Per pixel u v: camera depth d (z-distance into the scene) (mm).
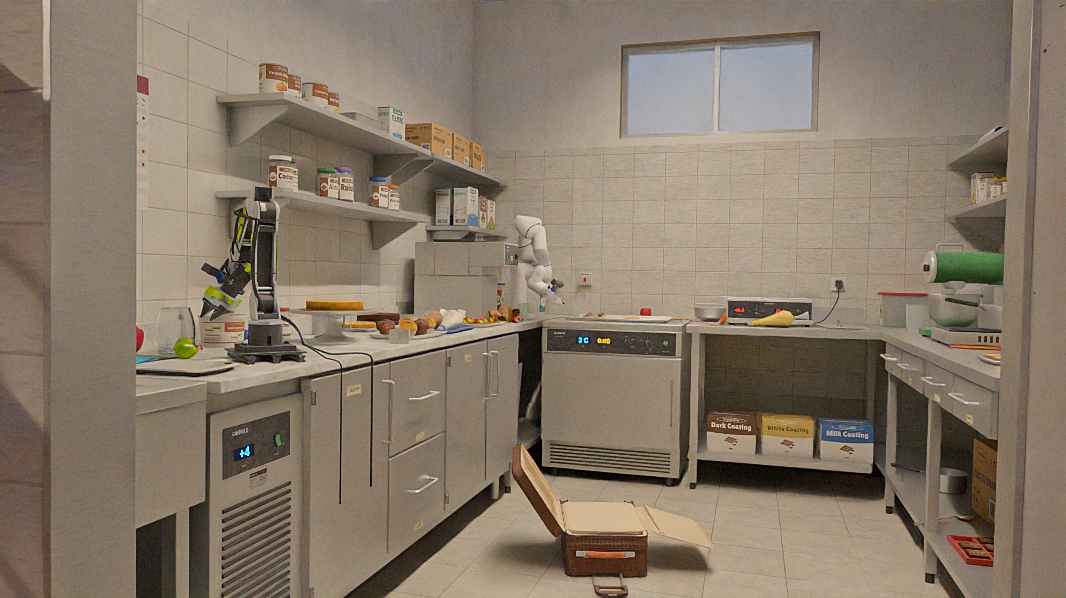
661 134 4870
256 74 2937
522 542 3269
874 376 4415
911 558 3159
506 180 5100
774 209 4618
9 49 861
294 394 2046
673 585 2838
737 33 4656
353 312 2595
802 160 4566
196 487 1677
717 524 3555
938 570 3032
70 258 873
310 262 3327
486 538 3310
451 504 3086
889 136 4427
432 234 4541
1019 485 534
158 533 1776
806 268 4573
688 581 2878
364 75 3743
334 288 3524
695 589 2805
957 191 4333
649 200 4831
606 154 4903
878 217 4454
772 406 4647
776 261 4621
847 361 4520
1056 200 525
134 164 959
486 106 5128
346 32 3570
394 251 4104
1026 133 530
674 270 4797
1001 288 3364
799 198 4576
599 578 2892
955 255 3420
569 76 4961
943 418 4380
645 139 4830
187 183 2594
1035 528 533
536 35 5018
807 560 3116
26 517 869
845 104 4491
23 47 855
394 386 2472
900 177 4416
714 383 4742
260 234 2182
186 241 2596
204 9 2653
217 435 1751
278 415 1975
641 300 4860
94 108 899
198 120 2638
